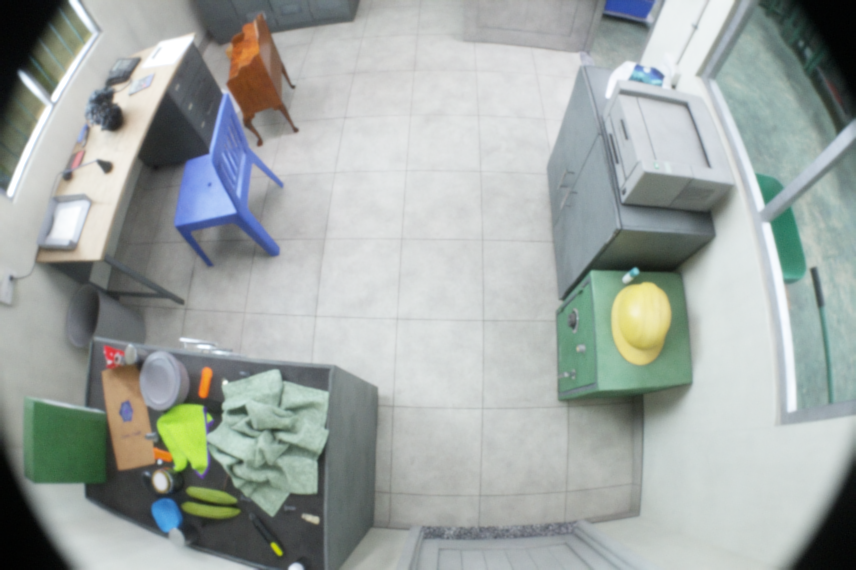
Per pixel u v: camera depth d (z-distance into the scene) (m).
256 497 0.961
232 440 0.986
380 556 1.171
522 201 2.112
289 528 0.936
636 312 1.227
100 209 1.367
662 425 1.450
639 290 1.254
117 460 0.984
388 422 1.788
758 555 0.658
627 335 1.271
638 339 1.232
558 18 2.230
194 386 1.070
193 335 1.947
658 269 1.448
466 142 2.244
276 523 0.940
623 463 1.666
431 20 2.638
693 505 1.089
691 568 0.775
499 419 1.773
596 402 1.771
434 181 2.168
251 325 1.954
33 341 1.305
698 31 1.044
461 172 2.180
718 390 1.082
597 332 1.329
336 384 1.096
